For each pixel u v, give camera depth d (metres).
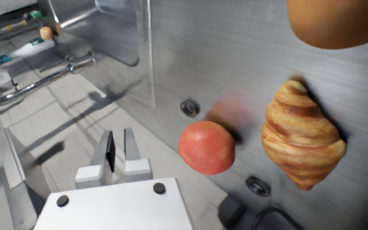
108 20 0.650
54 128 0.591
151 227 0.074
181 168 0.436
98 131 0.556
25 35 1.298
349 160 0.181
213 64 0.248
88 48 0.567
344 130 0.172
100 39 0.554
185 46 0.270
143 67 0.381
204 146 0.255
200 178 0.413
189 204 0.378
